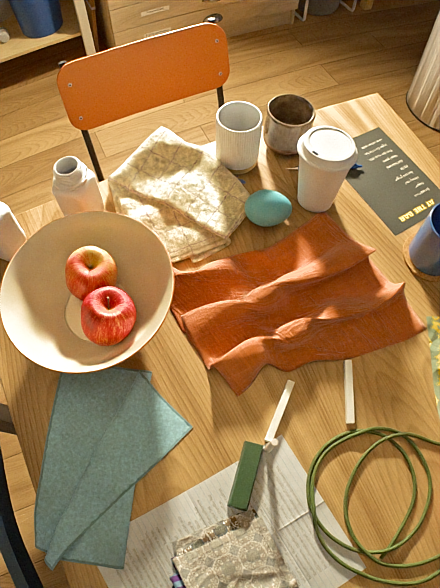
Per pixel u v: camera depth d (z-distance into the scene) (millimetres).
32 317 624
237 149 730
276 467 592
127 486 576
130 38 1862
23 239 720
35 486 576
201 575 519
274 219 711
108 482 577
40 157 1778
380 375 645
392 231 748
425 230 656
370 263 719
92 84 893
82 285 611
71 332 653
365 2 2221
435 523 557
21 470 1277
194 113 1877
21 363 648
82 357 606
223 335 663
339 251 700
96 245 674
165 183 750
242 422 617
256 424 616
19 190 1707
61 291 671
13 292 610
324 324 663
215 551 535
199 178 754
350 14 2236
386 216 761
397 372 647
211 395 633
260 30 2145
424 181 796
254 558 530
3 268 714
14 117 1882
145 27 1845
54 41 1819
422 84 1764
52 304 657
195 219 728
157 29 1879
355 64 2043
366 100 884
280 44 2095
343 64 2040
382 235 745
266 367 650
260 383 640
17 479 1265
